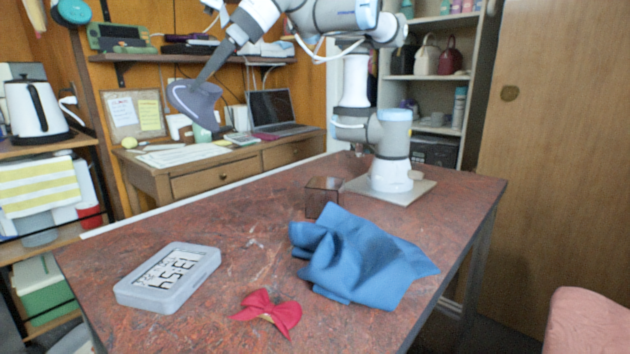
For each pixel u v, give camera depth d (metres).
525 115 1.002
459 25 1.770
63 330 1.256
